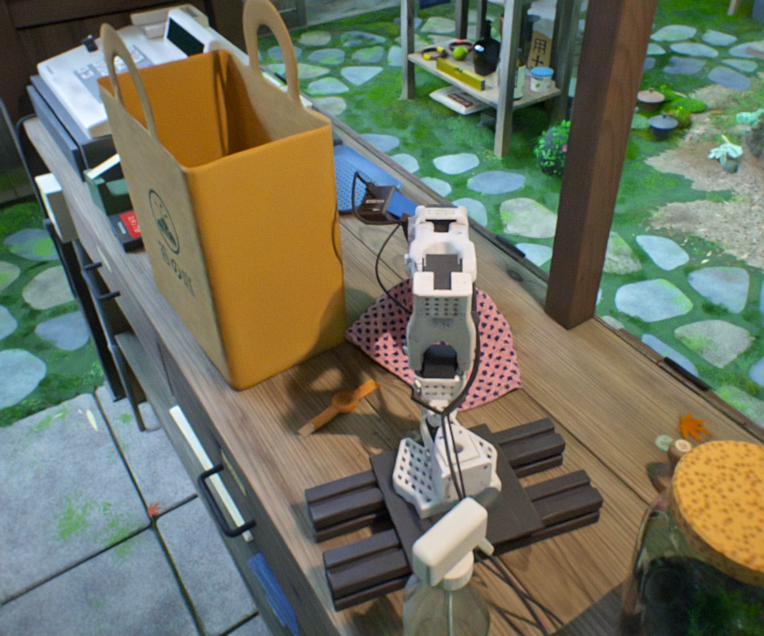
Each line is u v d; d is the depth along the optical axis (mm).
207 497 935
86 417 2012
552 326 1019
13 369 2158
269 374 940
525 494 752
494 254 1153
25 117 1524
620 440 864
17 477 1867
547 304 1027
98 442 1945
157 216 916
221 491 1505
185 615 1582
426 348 700
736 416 894
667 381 936
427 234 714
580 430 875
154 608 1596
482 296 965
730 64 3798
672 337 2223
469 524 536
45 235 2687
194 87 979
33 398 2062
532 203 2816
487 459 700
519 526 724
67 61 1448
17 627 1578
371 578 694
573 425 881
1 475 1873
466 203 2824
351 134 1478
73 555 1697
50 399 2065
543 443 810
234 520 1466
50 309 2365
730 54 3901
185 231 832
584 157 863
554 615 673
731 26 4209
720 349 2180
